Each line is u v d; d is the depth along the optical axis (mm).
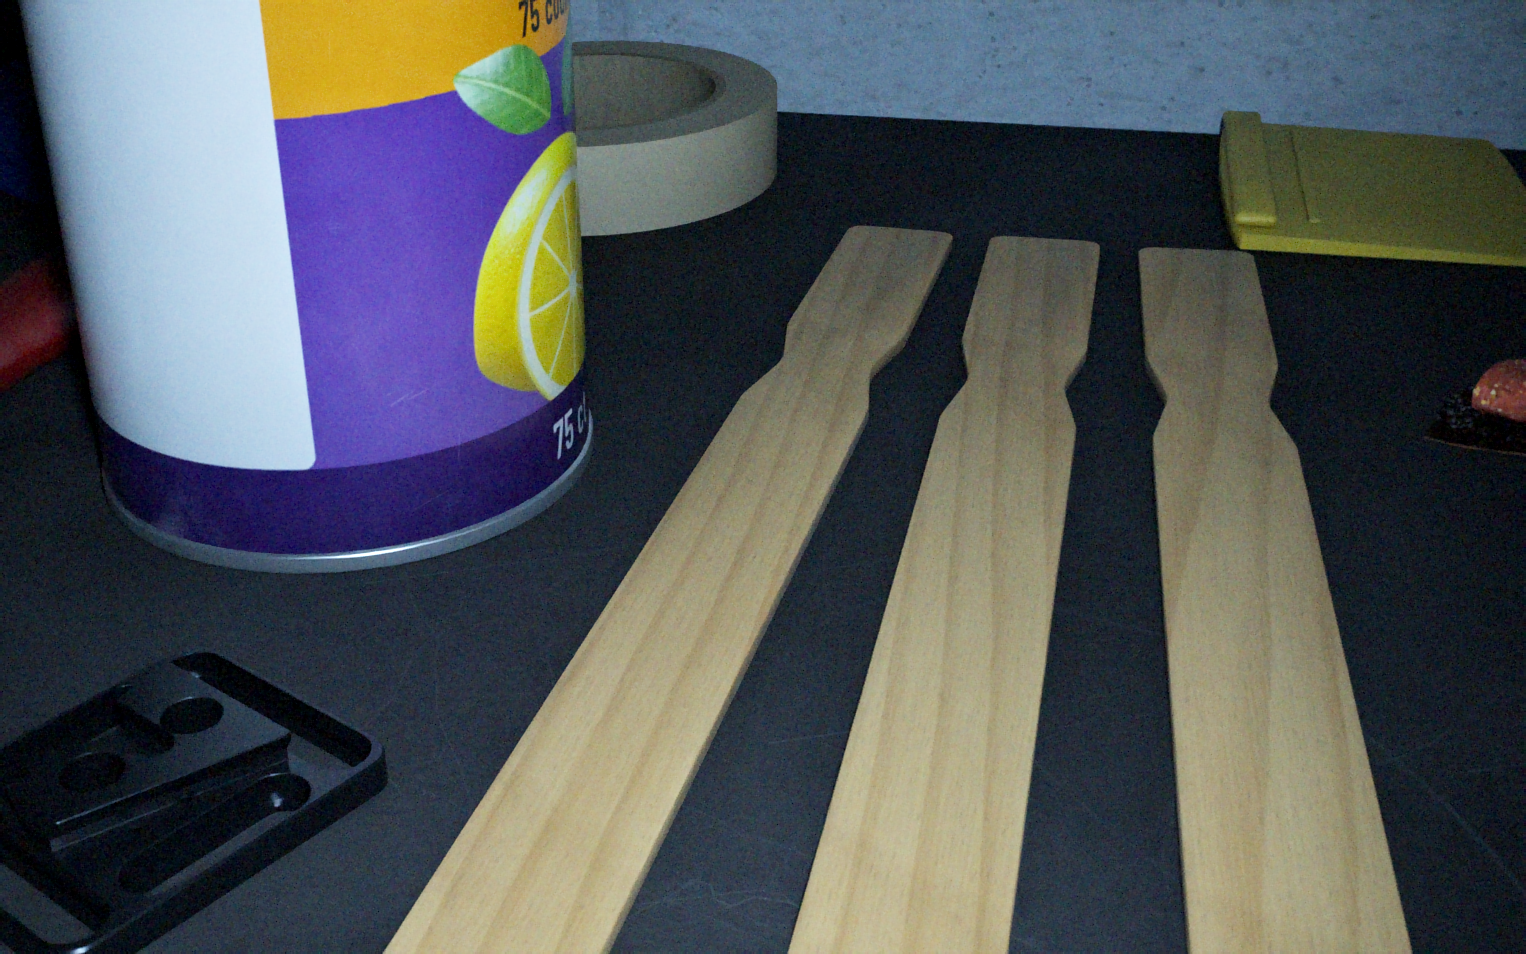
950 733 279
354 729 281
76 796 259
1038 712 283
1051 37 577
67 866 254
